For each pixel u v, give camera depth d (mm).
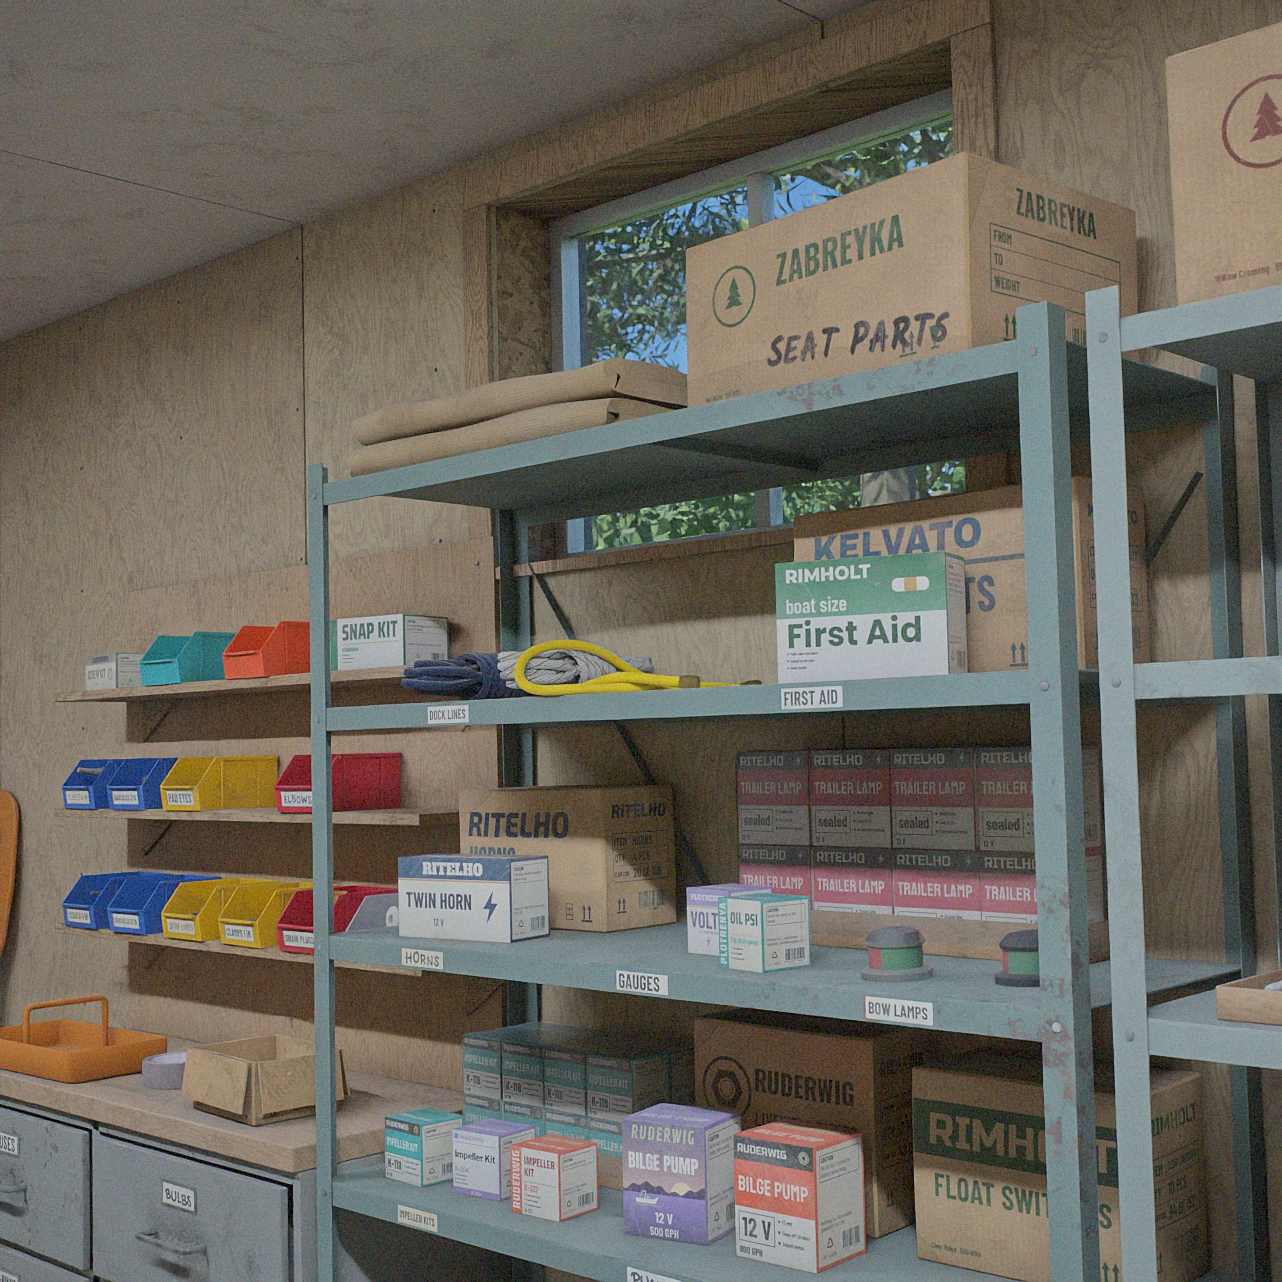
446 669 2342
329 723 2392
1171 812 1944
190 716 3354
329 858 2426
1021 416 1631
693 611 2460
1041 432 1615
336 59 2411
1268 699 1828
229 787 3059
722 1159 2064
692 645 2460
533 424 2149
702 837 2437
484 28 2319
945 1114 1924
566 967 2049
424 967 2234
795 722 2325
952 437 2146
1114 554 1560
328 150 2774
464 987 2764
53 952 3748
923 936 1839
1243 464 1895
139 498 3540
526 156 2716
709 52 2417
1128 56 2004
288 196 2998
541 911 2298
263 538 3222
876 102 2382
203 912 3007
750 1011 2267
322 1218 2371
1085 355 1704
